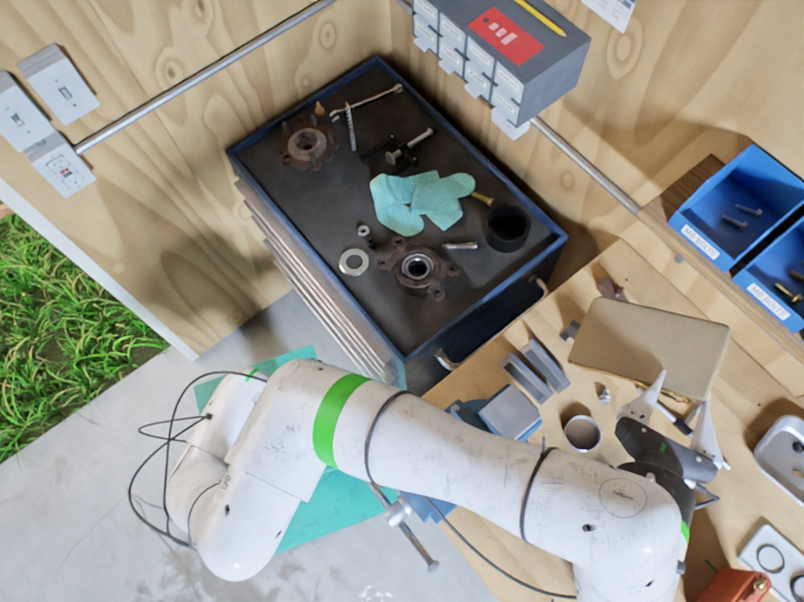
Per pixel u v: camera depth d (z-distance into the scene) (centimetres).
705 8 80.5
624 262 124.9
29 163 115.9
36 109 104.0
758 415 112.0
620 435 81.9
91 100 109.4
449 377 117.0
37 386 207.8
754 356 115.9
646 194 112.8
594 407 113.7
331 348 215.3
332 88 151.2
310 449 77.0
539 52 99.1
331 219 138.0
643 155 107.1
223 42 124.0
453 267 126.8
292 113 148.5
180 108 129.4
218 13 118.3
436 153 143.8
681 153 99.5
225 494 75.8
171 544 192.2
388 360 129.4
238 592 186.0
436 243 134.6
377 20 148.2
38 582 189.4
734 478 107.9
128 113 121.9
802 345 81.9
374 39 152.6
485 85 106.7
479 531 106.2
